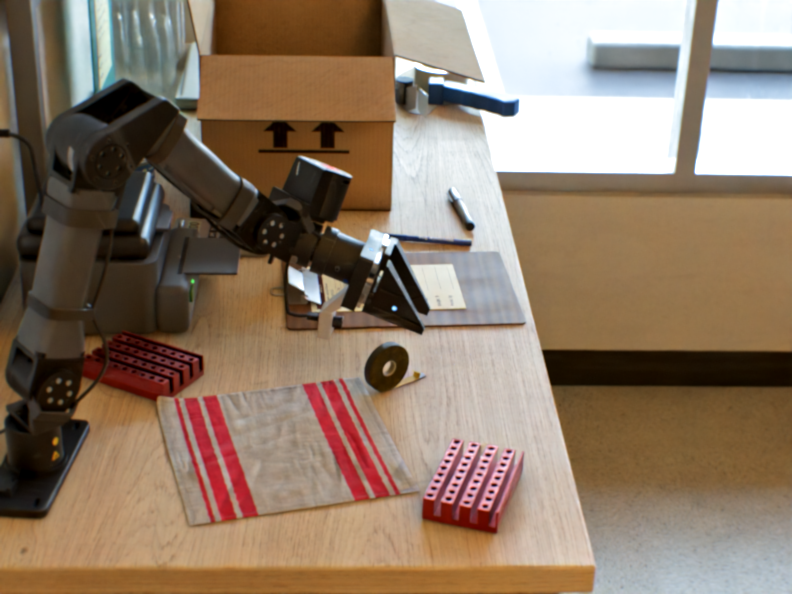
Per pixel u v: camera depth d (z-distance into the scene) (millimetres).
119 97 1594
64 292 1562
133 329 1932
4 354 1889
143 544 1543
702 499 3154
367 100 2143
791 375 3577
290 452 1704
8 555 1519
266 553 1537
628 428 3400
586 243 3391
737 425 3428
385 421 1775
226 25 2577
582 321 3486
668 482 3208
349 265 1769
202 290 2068
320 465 1682
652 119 5262
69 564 1509
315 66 2189
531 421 1786
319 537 1564
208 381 1846
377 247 1781
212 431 1739
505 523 1598
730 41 6139
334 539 1562
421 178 2460
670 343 3525
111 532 1560
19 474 1629
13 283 2068
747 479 3228
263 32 2588
